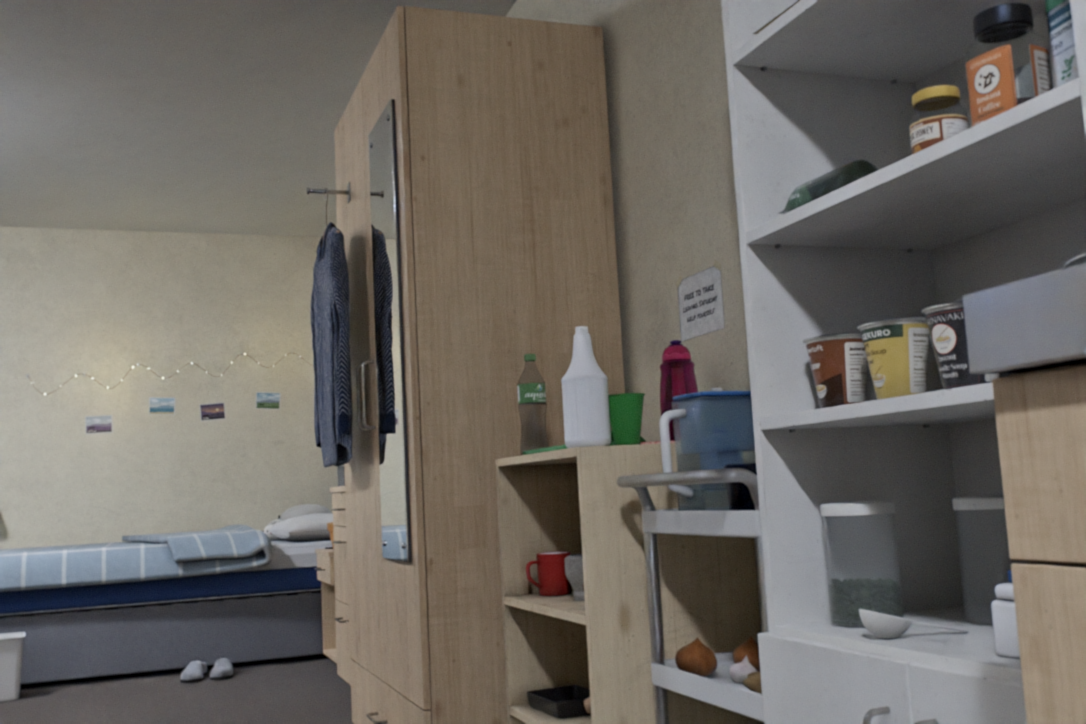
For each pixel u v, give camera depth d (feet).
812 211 4.799
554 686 8.374
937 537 5.496
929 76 5.730
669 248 8.790
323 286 11.298
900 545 5.413
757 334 5.287
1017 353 2.713
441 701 8.577
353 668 11.387
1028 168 4.241
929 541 5.476
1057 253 4.938
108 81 13.998
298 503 21.905
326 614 17.596
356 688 11.234
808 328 5.392
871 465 5.415
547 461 7.723
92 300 21.064
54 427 20.539
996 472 5.302
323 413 11.198
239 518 21.476
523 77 9.534
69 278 20.972
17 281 20.648
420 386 8.851
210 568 17.025
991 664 3.817
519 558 8.411
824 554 5.255
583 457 6.860
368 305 10.484
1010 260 5.206
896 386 4.634
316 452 22.160
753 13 5.526
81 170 17.557
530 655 8.340
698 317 8.336
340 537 14.582
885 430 5.471
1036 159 4.122
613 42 9.798
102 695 15.358
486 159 9.312
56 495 20.399
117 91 14.346
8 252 20.660
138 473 20.943
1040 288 2.642
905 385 4.623
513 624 8.326
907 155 5.748
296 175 18.427
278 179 18.601
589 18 10.317
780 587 5.149
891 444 5.473
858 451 5.399
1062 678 2.670
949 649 4.182
